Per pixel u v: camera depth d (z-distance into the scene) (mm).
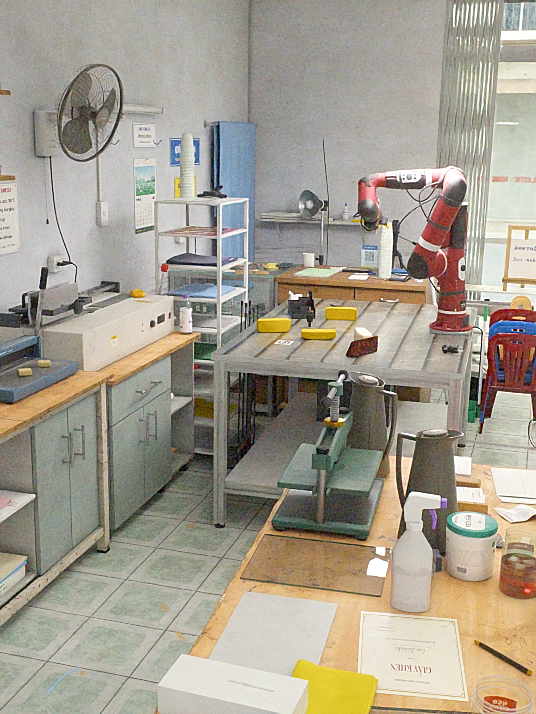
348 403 4816
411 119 6598
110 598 3466
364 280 5403
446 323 4384
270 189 7020
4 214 3910
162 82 5376
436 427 4814
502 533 2321
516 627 1878
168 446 4388
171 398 4625
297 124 6846
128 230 5097
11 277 4009
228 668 1570
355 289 5363
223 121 6249
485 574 2066
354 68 6634
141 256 5292
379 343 4151
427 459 2158
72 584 3569
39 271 4228
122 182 4976
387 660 1750
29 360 3654
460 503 2354
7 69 3856
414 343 4163
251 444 5146
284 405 5695
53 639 3184
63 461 3446
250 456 4331
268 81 6837
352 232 6909
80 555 3813
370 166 6758
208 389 4821
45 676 2970
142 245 5293
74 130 4018
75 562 3751
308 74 6740
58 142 4298
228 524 4135
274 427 4768
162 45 5334
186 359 4675
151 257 5429
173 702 1517
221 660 1738
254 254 7079
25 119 4015
